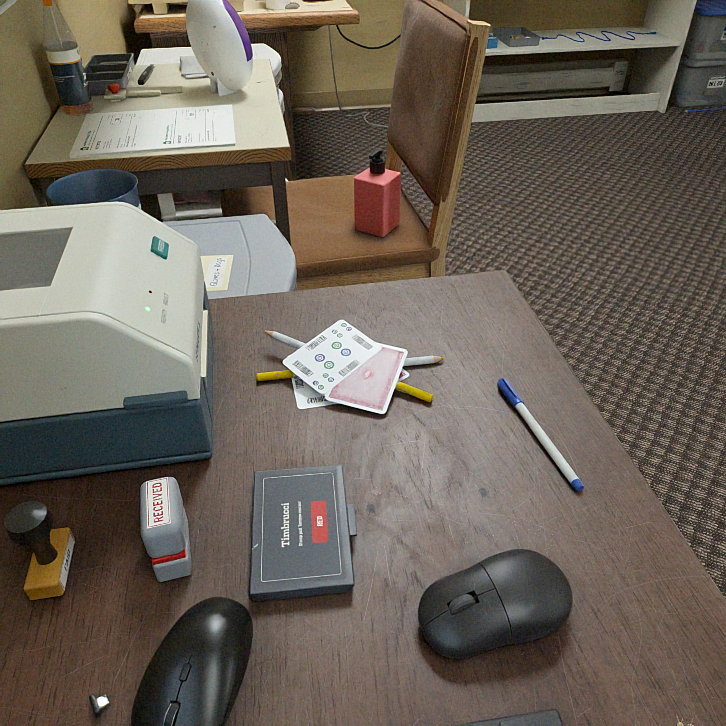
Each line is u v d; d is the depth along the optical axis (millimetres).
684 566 495
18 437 523
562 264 2293
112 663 439
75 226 577
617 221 2551
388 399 634
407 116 1495
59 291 493
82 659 441
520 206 2659
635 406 1716
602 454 586
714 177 2880
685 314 2048
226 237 1081
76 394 507
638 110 3581
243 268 1002
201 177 1149
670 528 523
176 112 1258
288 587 467
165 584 485
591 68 3735
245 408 636
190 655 406
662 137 3271
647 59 3636
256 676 431
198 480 564
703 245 2397
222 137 1151
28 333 466
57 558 482
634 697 420
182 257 618
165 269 581
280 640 451
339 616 465
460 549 508
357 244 1417
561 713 412
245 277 981
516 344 715
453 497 548
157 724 389
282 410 633
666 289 2163
